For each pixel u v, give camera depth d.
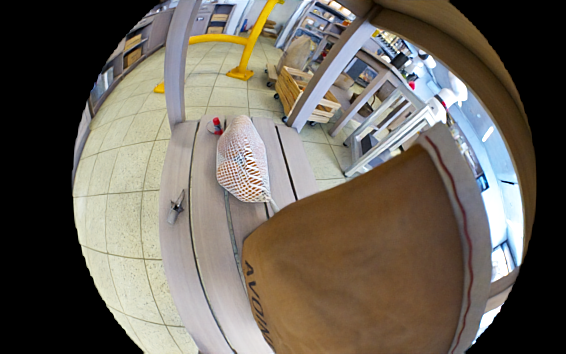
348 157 1.158
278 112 1.020
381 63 0.664
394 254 0.061
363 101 0.875
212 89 0.826
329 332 0.059
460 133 3.042
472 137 2.594
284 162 0.481
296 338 0.070
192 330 0.130
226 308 0.211
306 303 0.076
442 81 2.547
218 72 0.960
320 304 0.071
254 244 0.154
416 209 0.063
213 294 0.215
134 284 0.164
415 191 0.066
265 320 0.117
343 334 0.054
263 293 0.117
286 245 0.100
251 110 0.900
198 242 0.257
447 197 0.055
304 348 0.062
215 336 0.151
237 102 0.877
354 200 0.084
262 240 0.131
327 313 0.066
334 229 0.084
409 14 0.092
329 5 1.237
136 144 0.394
